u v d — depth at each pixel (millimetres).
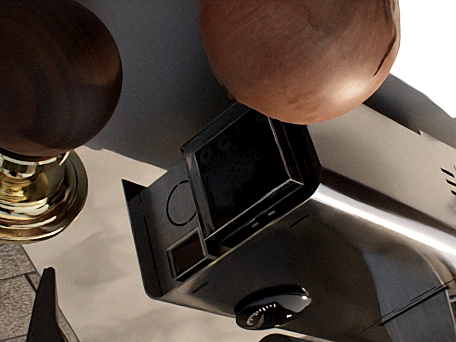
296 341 349
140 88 406
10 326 1690
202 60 401
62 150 333
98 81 321
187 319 610
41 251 498
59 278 526
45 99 312
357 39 307
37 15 316
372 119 421
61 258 509
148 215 429
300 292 417
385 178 394
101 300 560
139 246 416
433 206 416
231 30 308
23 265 1527
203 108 429
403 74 443
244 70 312
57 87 312
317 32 301
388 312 464
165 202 424
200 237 391
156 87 408
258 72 310
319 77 308
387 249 406
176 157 456
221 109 432
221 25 311
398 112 469
